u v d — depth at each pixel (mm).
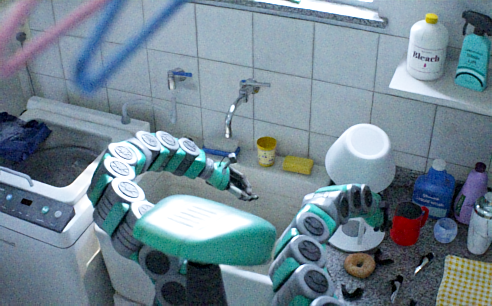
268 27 1991
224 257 868
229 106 2227
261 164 2204
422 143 2006
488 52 1601
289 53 2014
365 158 1674
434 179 1920
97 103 2472
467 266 1791
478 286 1736
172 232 841
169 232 840
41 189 2008
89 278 2097
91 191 1440
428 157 2025
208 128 2321
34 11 2333
